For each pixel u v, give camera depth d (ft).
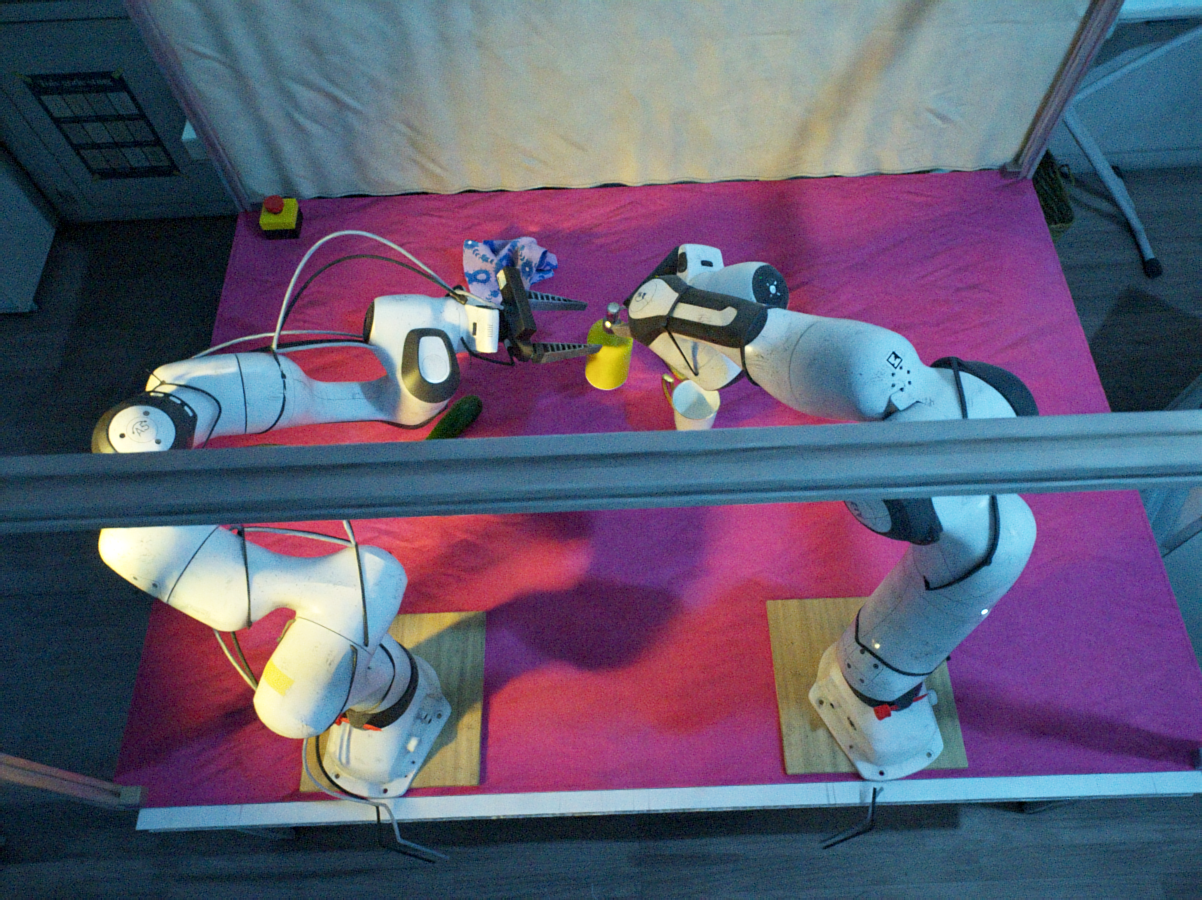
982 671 4.759
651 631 4.908
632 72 5.621
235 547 3.587
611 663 4.830
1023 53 5.593
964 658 4.794
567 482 1.420
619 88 5.754
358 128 5.954
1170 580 5.476
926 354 5.716
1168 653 4.779
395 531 5.232
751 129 6.076
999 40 5.530
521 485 1.420
